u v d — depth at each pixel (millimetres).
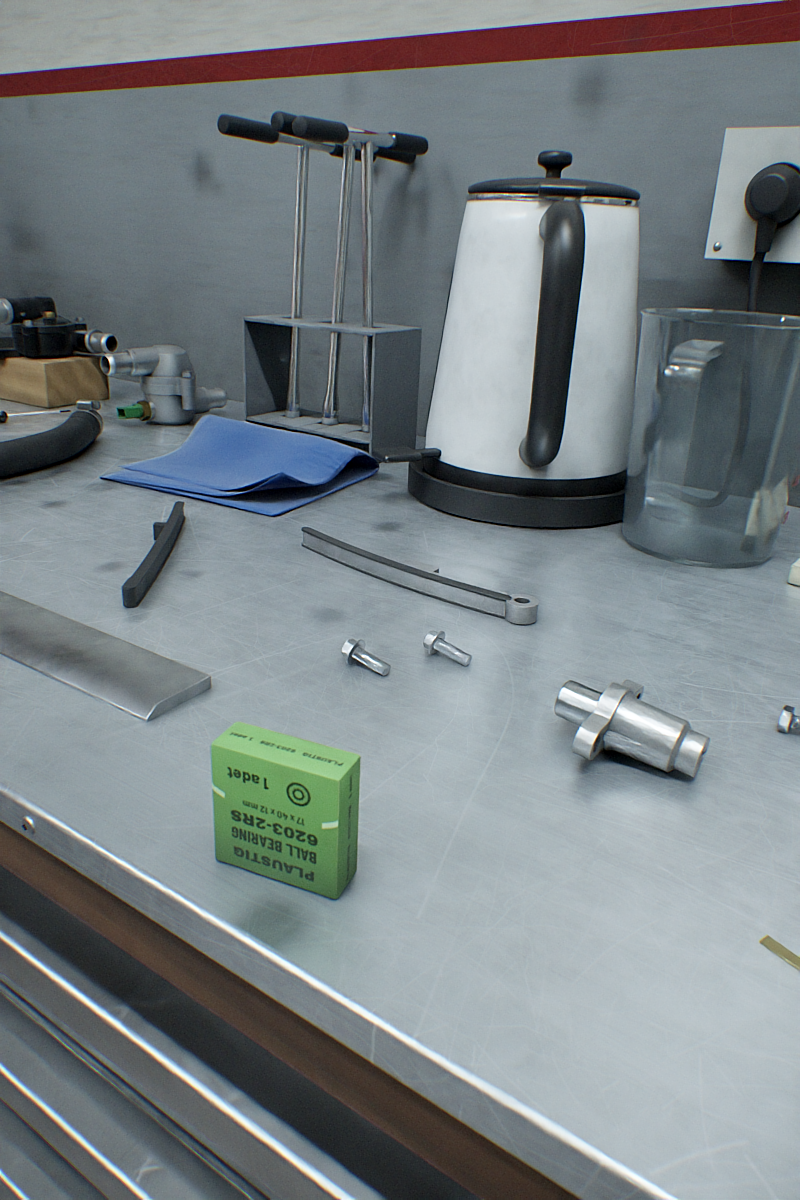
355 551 509
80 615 437
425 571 484
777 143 585
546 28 691
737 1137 195
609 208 558
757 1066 213
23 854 311
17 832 308
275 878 265
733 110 634
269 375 819
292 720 353
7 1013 423
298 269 768
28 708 352
